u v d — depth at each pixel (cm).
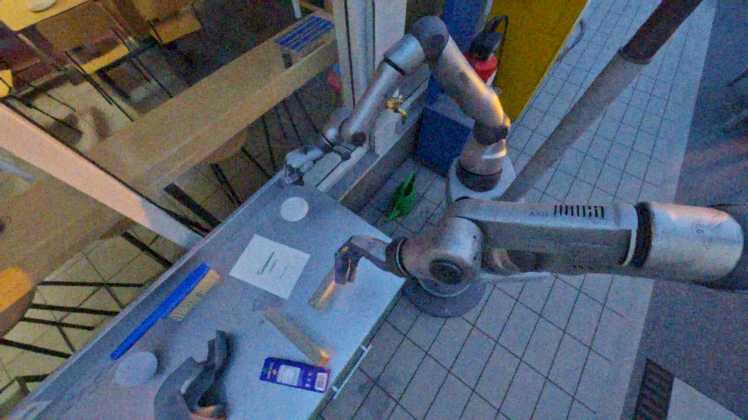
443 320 146.9
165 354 66.1
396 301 152.4
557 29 152.0
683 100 230.3
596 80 47.1
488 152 83.9
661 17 36.5
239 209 79.6
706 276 25.6
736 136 208.9
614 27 290.4
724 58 260.0
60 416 60.1
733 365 132.8
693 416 123.1
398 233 173.3
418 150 193.0
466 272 31.9
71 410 60.6
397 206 168.1
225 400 61.2
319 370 60.9
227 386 62.6
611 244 28.6
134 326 69.5
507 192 79.5
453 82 66.4
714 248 24.2
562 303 149.8
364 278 74.6
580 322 144.7
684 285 153.0
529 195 185.4
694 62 257.0
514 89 191.8
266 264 77.0
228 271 76.4
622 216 27.3
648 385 129.6
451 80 65.9
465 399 129.0
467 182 91.7
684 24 291.9
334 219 84.0
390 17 94.6
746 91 235.3
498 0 159.6
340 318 69.5
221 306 71.6
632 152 202.6
